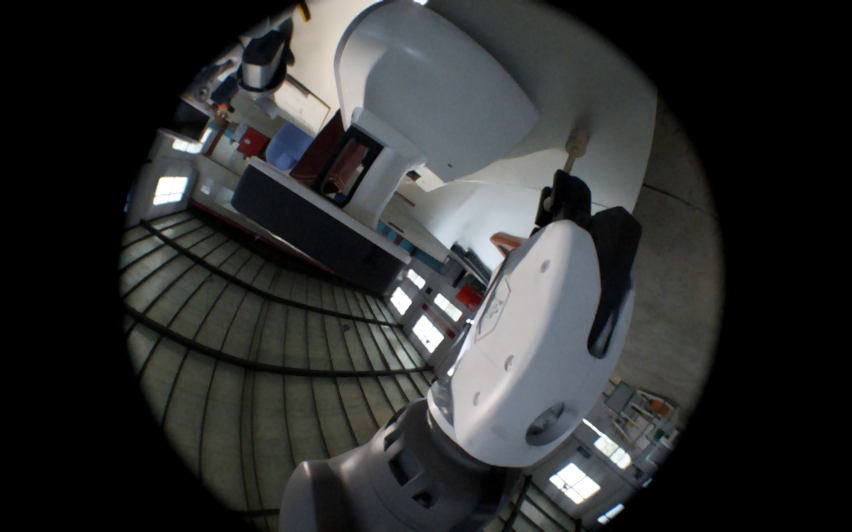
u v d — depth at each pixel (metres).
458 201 0.428
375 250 0.114
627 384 2.845
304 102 0.239
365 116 0.105
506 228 0.385
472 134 0.089
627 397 2.572
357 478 0.053
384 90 0.073
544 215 0.098
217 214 7.402
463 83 0.061
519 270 0.070
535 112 0.076
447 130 0.092
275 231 0.082
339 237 0.099
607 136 0.062
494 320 0.076
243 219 9.243
